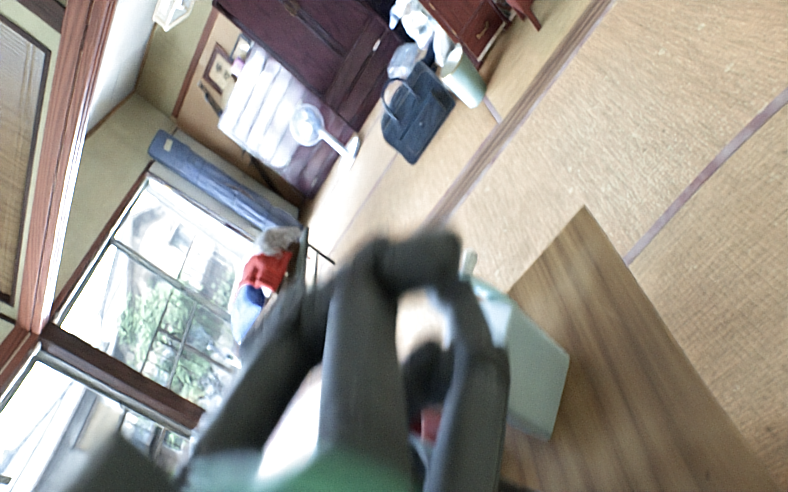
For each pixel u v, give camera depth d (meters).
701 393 0.242
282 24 3.424
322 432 0.069
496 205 1.660
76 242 2.688
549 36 1.779
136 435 0.057
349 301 0.100
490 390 0.106
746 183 0.815
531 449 0.346
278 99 3.921
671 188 0.982
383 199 2.750
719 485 0.215
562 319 0.374
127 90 3.902
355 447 0.060
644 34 1.257
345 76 3.716
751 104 0.867
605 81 1.353
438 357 0.127
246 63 3.697
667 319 0.870
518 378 0.308
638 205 1.060
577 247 0.391
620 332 0.315
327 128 4.101
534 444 0.346
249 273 2.667
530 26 1.965
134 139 3.726
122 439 0.054
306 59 3.603
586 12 1.593
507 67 2.011
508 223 1.550
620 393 0.294
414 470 0.256
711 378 0.741
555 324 0.380
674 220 0.943
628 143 1.167
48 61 1.432
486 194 1.752
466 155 2.030
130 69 3.708
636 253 1.011
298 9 3.373
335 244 3.242
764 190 0.779
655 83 1.148
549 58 1.714
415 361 0.133
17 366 2.013
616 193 1.145
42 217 1.759
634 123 1.172
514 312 0.306
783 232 0.725
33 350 2.133
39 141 1.598
